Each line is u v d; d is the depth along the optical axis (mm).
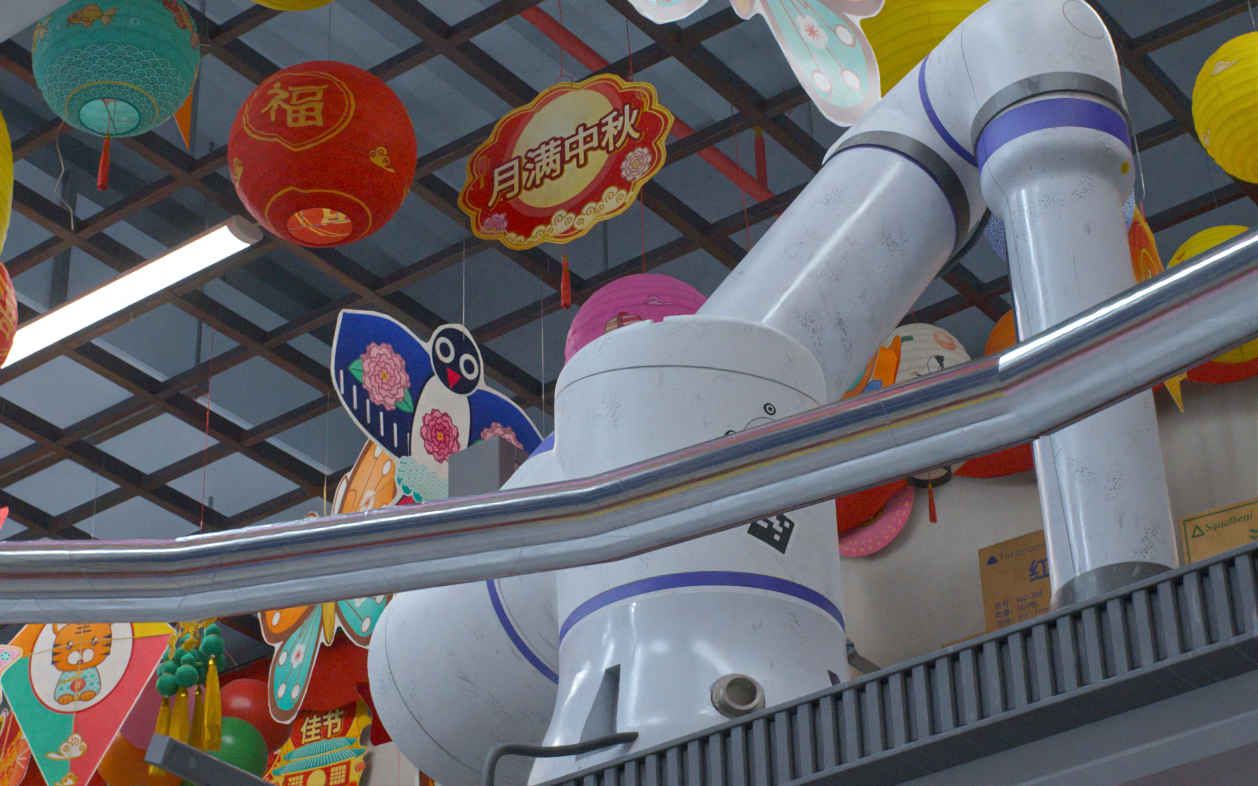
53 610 471
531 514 458
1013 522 5494
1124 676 1125
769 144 6388
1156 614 1133
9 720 6254
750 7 3497
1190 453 5295
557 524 457
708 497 446
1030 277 1843
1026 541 5115
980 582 5482
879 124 2014
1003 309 5440
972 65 1945
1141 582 1140
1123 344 412
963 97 1957
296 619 5424
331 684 6406
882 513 5677
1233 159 4178
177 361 6191
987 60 1931
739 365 1481
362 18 6116
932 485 4945
